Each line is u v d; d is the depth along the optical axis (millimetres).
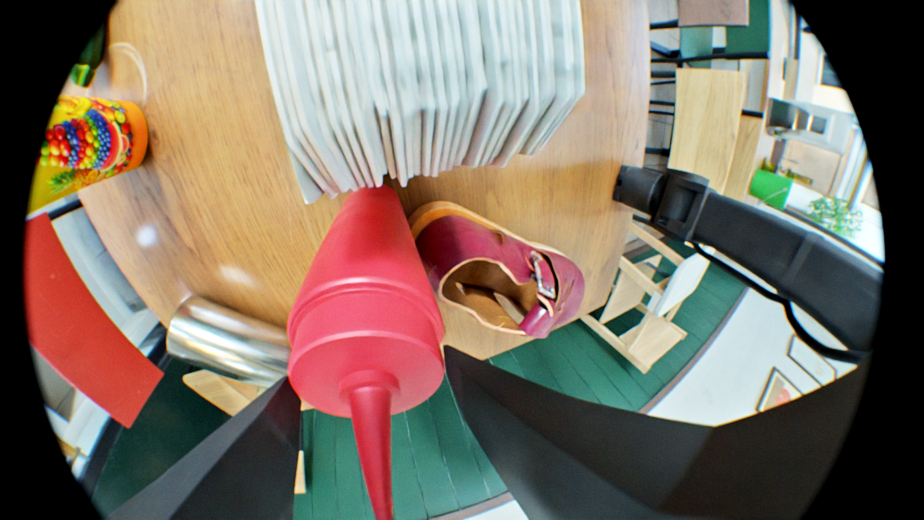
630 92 195
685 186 158
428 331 59
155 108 72
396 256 72
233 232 156
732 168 437
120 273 498
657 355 722
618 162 247
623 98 198
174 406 491
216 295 176
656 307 619
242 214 152
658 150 1119
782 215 692
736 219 107
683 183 160
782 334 605
